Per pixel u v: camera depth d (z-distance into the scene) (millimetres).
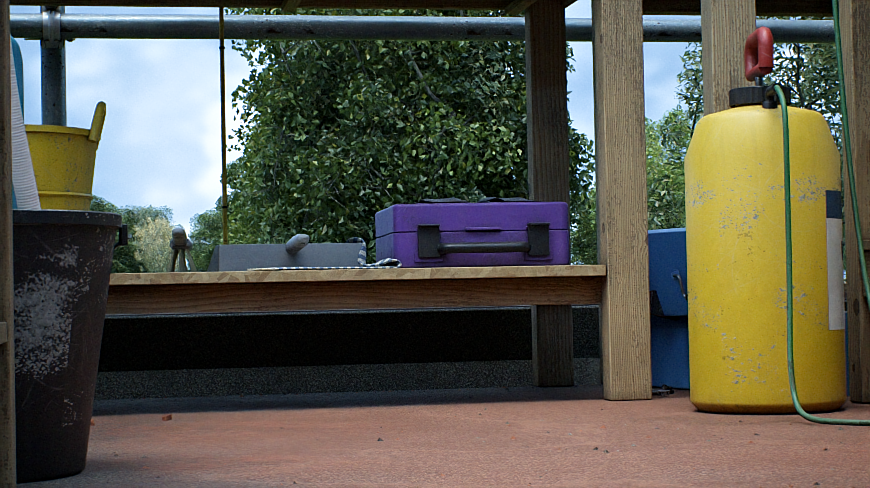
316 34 3435
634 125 2827
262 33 3414
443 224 2907
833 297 2469
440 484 1622
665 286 3087
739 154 2451
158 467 1869
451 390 3249
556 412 2580
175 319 3258
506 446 2034
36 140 2772
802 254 2441
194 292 2733
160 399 3154
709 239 2481
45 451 1722
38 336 1701
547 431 2218
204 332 3267
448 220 2908
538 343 3280
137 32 3369
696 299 2509
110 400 3155
